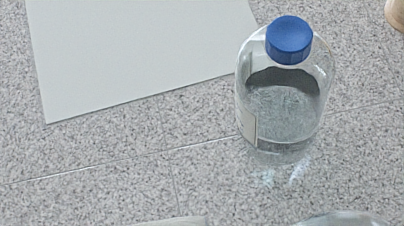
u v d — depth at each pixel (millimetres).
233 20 796
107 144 726
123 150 722
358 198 680
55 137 734
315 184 691
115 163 715
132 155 718
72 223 684
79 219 686
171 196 693
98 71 771
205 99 747
